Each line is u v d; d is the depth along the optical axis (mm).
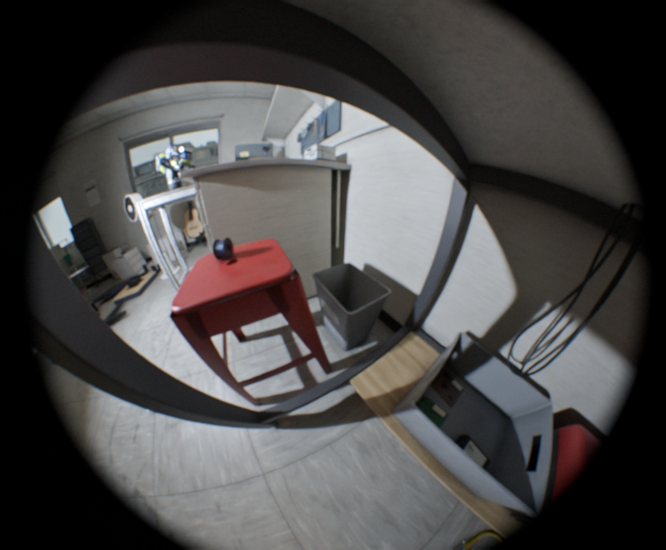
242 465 143
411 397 208
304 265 707
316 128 623
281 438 248
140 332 376
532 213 123
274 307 240
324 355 399
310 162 453
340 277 626
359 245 695
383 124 322
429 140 99
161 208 514
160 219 1239
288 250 618
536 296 143
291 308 262
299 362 344
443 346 412
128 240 903
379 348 414
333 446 244
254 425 185
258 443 218
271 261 275
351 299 669
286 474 153
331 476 162
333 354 545
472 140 98
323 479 153
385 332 643
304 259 690
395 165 383
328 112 487
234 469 124
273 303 236
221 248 258
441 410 212
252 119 1346
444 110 68
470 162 167
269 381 416
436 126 83
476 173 174
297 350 551
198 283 197
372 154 436
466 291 316
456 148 121
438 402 237
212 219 372
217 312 179
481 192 210
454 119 75
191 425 182
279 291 234
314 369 482
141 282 702
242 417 160
